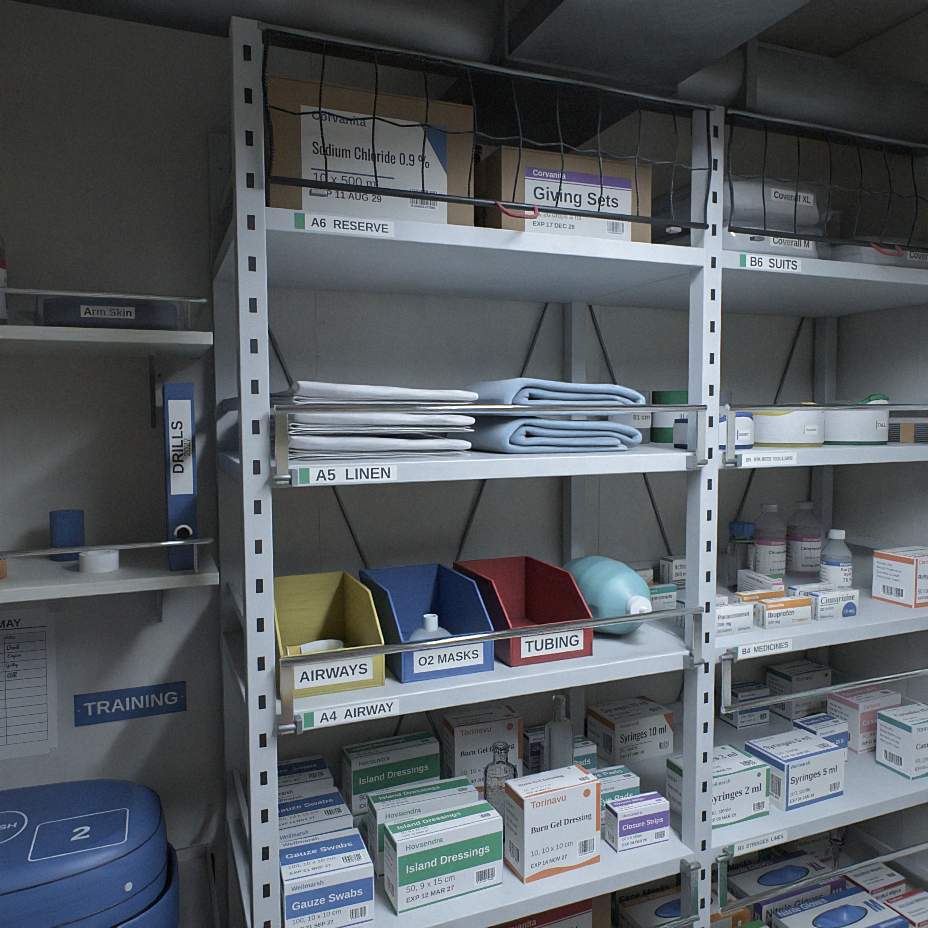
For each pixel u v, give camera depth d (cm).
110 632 130.5
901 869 173.3
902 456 137.2
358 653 98.8
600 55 113.3
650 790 144.9
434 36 114.8
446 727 145.9
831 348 182.9
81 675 129.2
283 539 140.8
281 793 129.2
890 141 129.6
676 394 155.5
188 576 106.3
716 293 119.3
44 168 122.7
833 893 163.1
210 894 120.6
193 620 135.6
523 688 110.5
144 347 109.4
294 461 103.6
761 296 149.8
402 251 106.1
